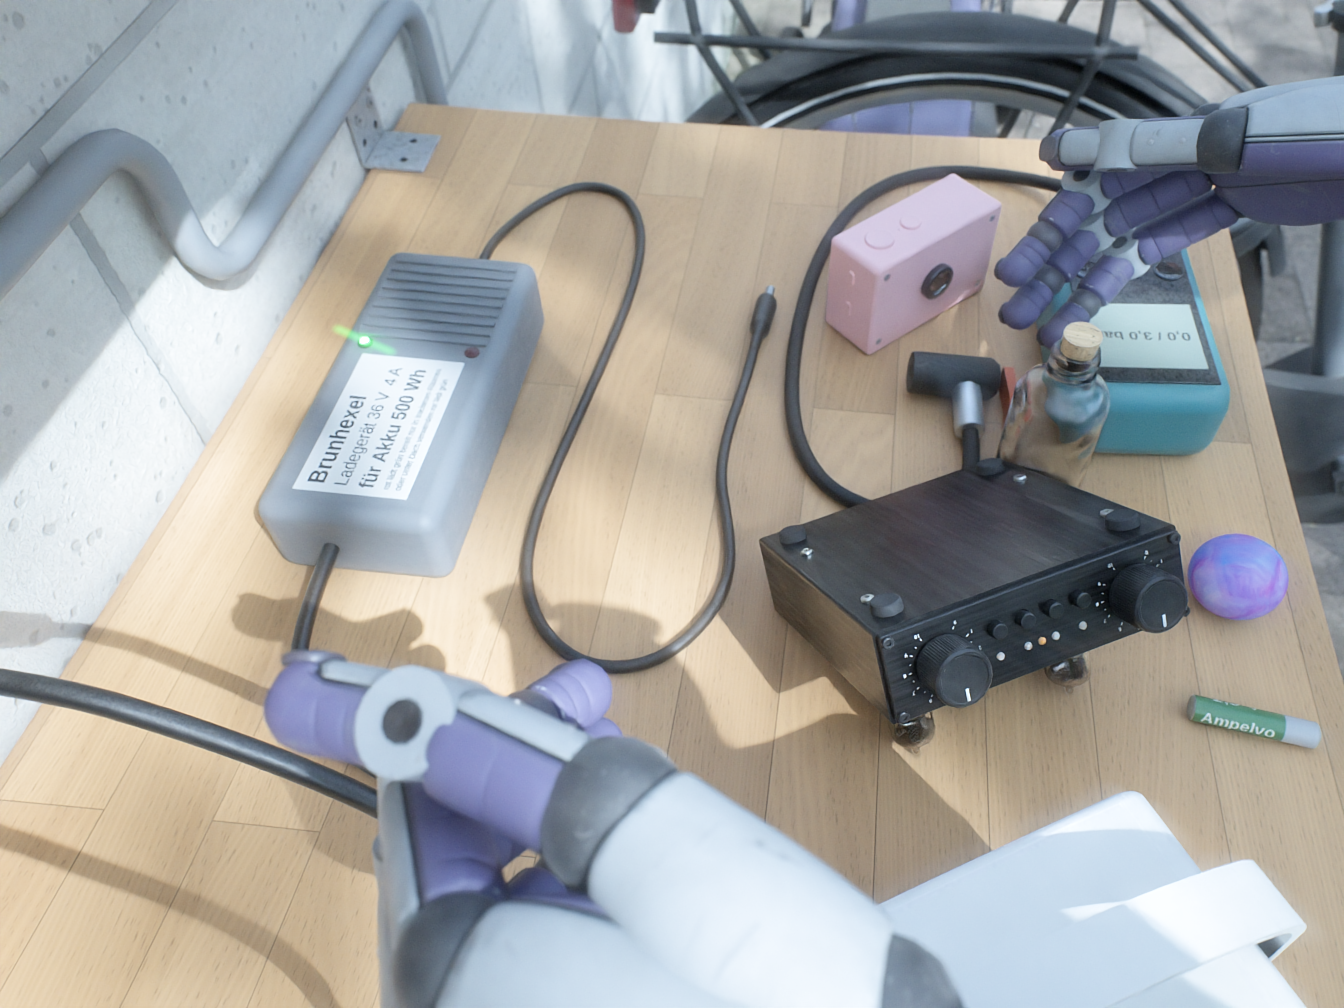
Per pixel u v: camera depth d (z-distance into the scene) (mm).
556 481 537
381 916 207
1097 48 960
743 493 528
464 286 560
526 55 1024
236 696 466
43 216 426
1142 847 299
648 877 158
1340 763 434
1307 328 1799
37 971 400
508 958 156
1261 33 2375
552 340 603
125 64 492
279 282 625
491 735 180
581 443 553
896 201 676
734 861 157
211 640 484
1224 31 2388
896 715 375
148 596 500
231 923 406
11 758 452
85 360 480
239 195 581
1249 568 451
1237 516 511
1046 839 301
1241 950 283
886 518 460
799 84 1081
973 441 528
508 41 972
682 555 505
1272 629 472
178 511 531
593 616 485
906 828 419
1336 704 450
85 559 492
